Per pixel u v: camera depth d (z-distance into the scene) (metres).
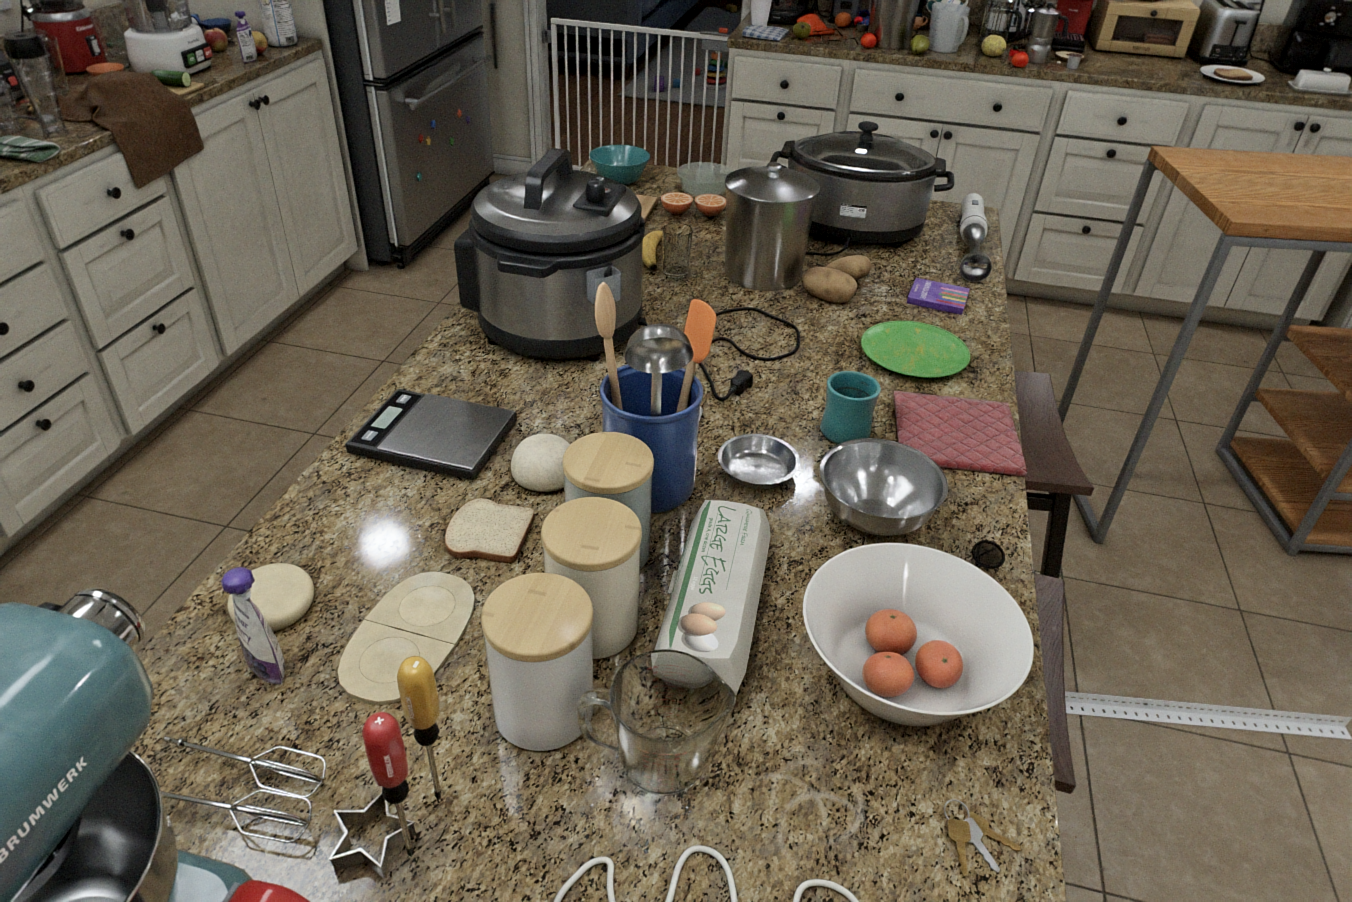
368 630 1.122
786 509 1.339
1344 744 2.142
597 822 0.939
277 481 2.756
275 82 3.077
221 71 2.947
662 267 1.948
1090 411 3.212
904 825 0.949
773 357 1.663
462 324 1.728
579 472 1.130
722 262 1.977
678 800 0.962
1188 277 3.596
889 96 3.477
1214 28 3.390
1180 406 3.258
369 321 3.527
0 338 2.246
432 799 0.953
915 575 1.146
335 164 3.497
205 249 2.890
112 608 0.711
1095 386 3.343
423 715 0.807
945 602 1.134
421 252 4.015
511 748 1.004
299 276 3.398
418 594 1.172
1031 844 0.937
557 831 0.930
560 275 1.516
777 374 1.629
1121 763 2.080
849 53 3.441
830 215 2.024
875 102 3.502
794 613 1.177
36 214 2.307
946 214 2.231
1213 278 2.161
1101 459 2.991
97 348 2.568
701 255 2.001
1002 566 1.260
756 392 1.580
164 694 1.044
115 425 2.681
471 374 1.593
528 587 0.973
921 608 1.147
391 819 0.914
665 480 1.284
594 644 1.086
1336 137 3.201
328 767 0.978
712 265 1.964
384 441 1.393
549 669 0.921
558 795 0.962
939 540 1.297
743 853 0.918
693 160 5.037
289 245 3.306
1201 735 2.151
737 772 0.991
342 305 3.618
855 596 1.140
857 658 1.107
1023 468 1.417
